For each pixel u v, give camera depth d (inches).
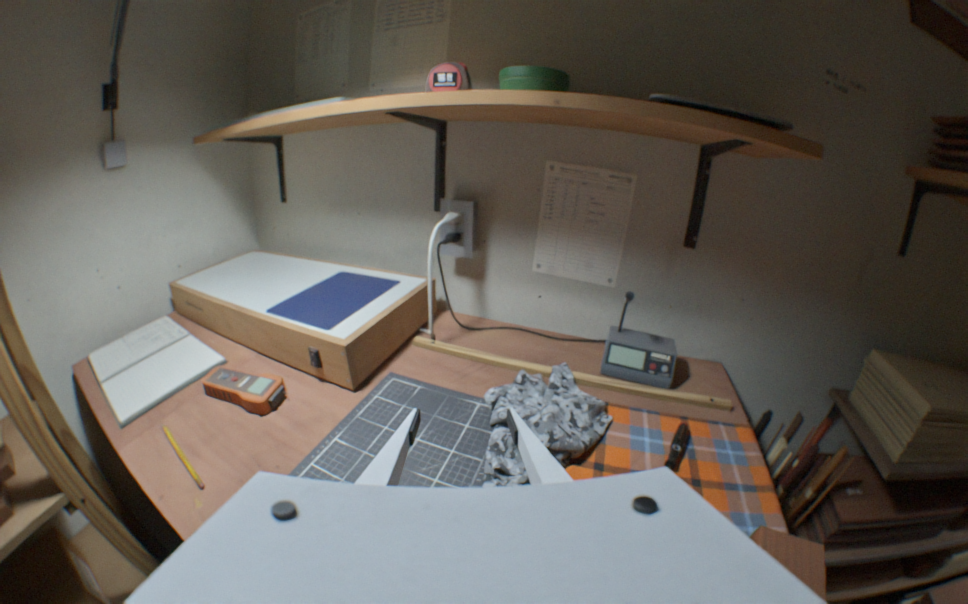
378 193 28.99
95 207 16.66
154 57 17.40
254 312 20.68
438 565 2.03
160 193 22.92
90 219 16.41
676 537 2.17
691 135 16.27
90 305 17.47
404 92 24.73
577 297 26.94
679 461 15.43
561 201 24.41
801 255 19.65
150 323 22.55
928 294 15.31
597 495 2.94
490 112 18.55
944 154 9.65
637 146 21.30
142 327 21.73
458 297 30.40
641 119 14.49
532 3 19.27
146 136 19.76
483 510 2.76
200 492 11.02
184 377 17.45
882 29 10.27
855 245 17.53
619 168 22.29
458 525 2.53
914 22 8.15
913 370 14.50
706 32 16.46
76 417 15.70
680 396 19.90
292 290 24.49
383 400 18.96
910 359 16.00
